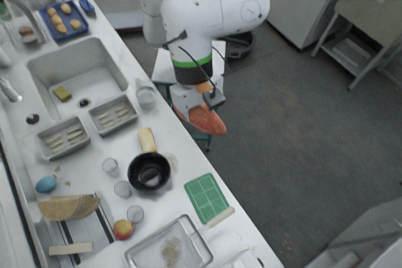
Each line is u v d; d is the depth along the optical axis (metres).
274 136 2.188
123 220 0.884
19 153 1.042
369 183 2.012
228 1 0.507
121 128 1.135
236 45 2.710
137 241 0.890
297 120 2.277
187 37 0.531
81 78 1.547
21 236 0.713
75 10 1.500
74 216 0.834
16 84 1.232
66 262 0.872
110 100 1.146
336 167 2.069
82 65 1.515
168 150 1.091
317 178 2.016
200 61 0.574
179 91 0.644
